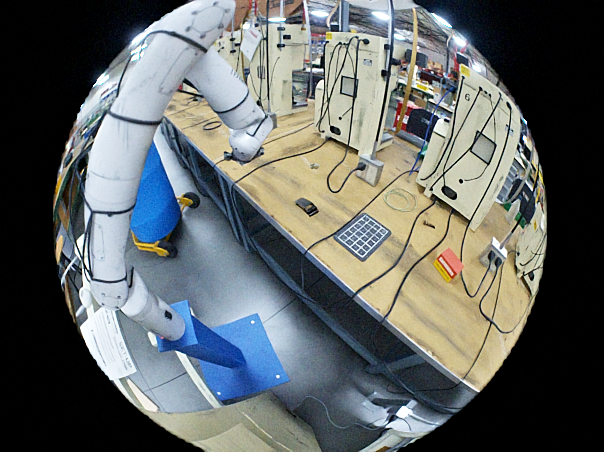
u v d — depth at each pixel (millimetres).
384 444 450
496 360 281
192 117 1577
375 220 729
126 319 1042
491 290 500
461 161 624
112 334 287
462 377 313
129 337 950
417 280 564
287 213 749
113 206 170
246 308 1243
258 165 963
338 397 858
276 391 887
